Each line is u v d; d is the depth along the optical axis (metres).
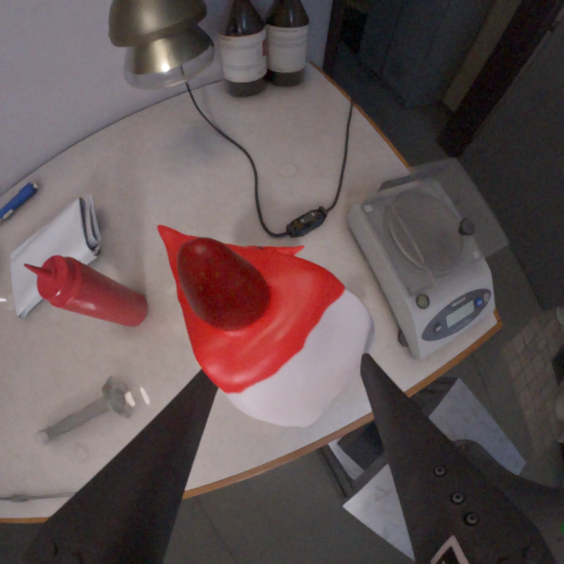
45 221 0.405
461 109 1.184
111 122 0.488
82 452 0.303
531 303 1.220
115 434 0.316
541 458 0.965
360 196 0.421
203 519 0.925
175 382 0.340
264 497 0.968
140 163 0.436
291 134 0.455
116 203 0.413
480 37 0.965
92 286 0.234
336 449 0.899
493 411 1.062
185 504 0.943
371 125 0.471
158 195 0.416
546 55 0.535
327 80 0.509
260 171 0.430
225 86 0.497
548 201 0.942
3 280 0.371
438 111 1.609
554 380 1.093
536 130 0.821
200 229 0.400
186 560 0.850
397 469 0.067
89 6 0.230
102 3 0.239
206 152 0.441
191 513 0.931
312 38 0.492
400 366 0.351
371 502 0.438
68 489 0.282
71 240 0.322
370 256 0.365
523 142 0.927
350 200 0.418
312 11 0.417
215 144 0.446
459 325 0.330
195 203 0.412
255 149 0.443
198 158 0.437
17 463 0.282
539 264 1.144
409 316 0.319
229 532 0.911
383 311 0.372
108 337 0.353
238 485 0.981
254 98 0.484
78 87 0.365
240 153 0.441
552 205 0.928
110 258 0.385
